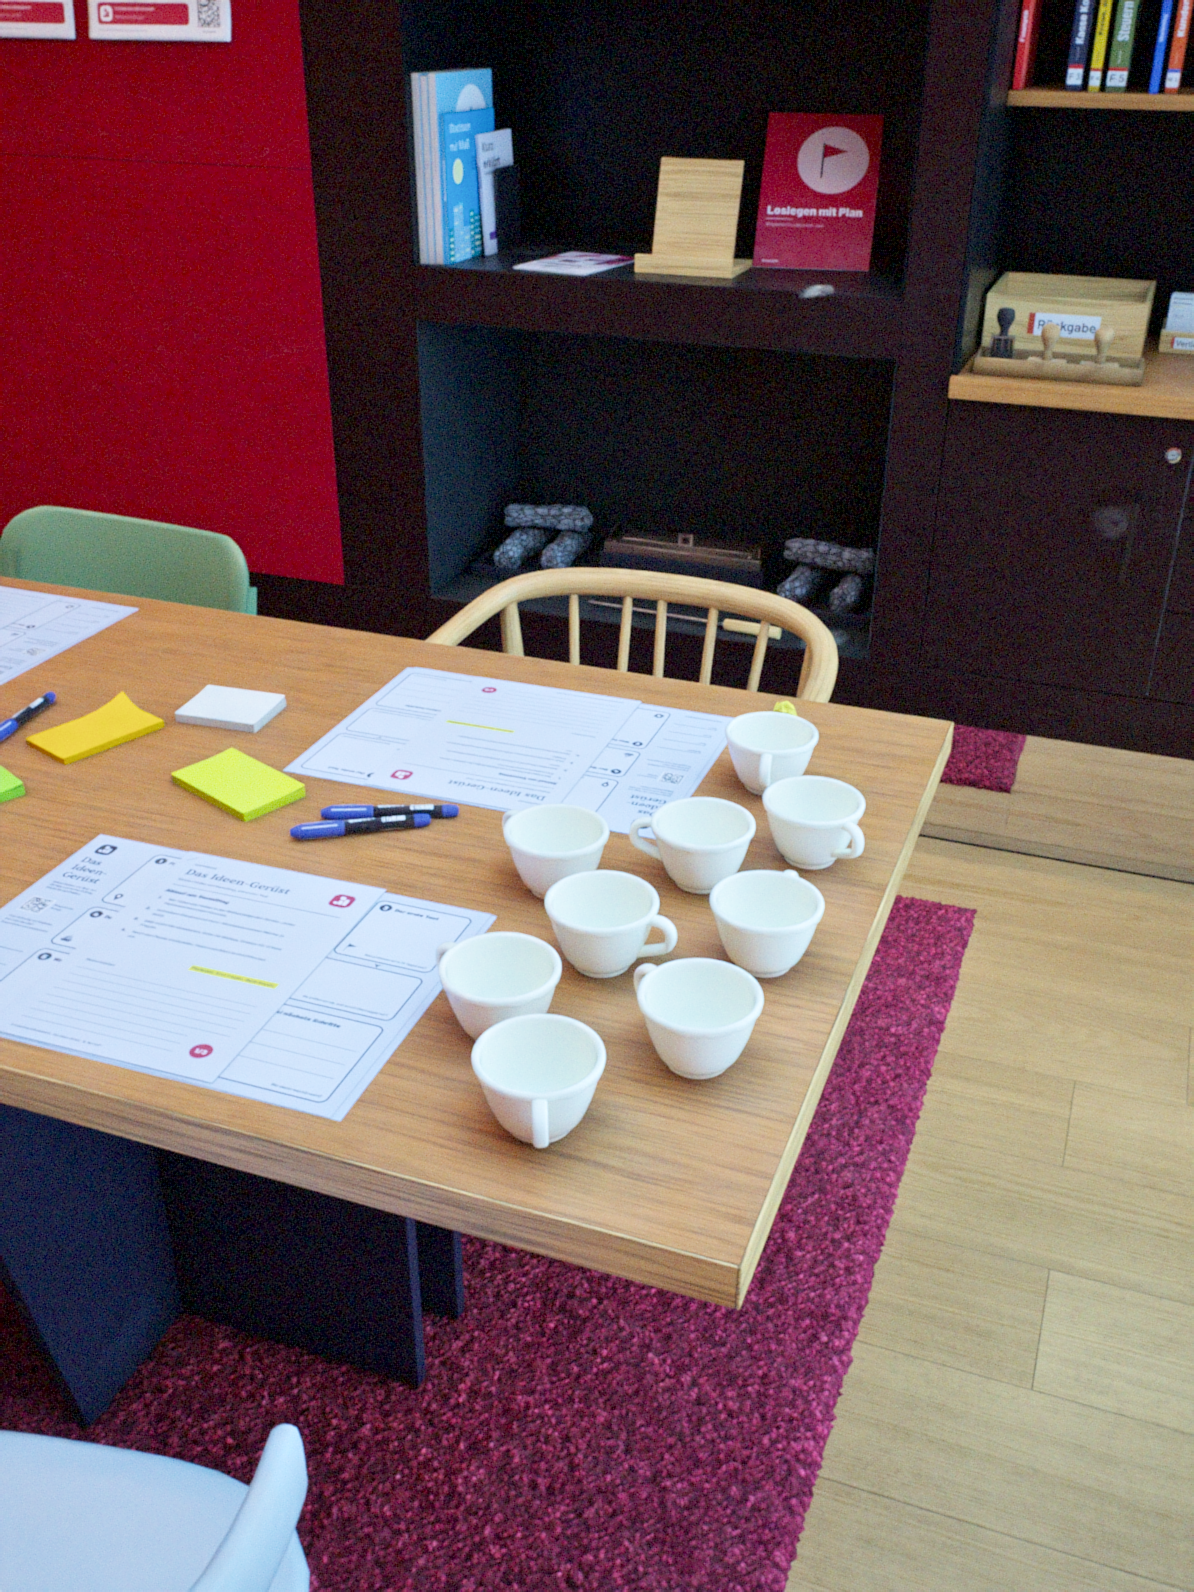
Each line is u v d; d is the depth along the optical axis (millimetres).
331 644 1923
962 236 2402
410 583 3051
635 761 1635
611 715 1736
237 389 2985
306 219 2773
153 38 2709
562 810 1415
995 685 2716
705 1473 1699
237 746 1662
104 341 3042
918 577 2677
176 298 2941
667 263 2669
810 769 1624
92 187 2897
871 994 2511
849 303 2509
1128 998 2533
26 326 3092
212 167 2792
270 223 2802
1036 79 2682
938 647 2723
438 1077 1159
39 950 1306
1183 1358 1864
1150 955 2648
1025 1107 2283
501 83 2952
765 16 2743
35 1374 1810
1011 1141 2215
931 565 2660
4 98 2878
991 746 2879
